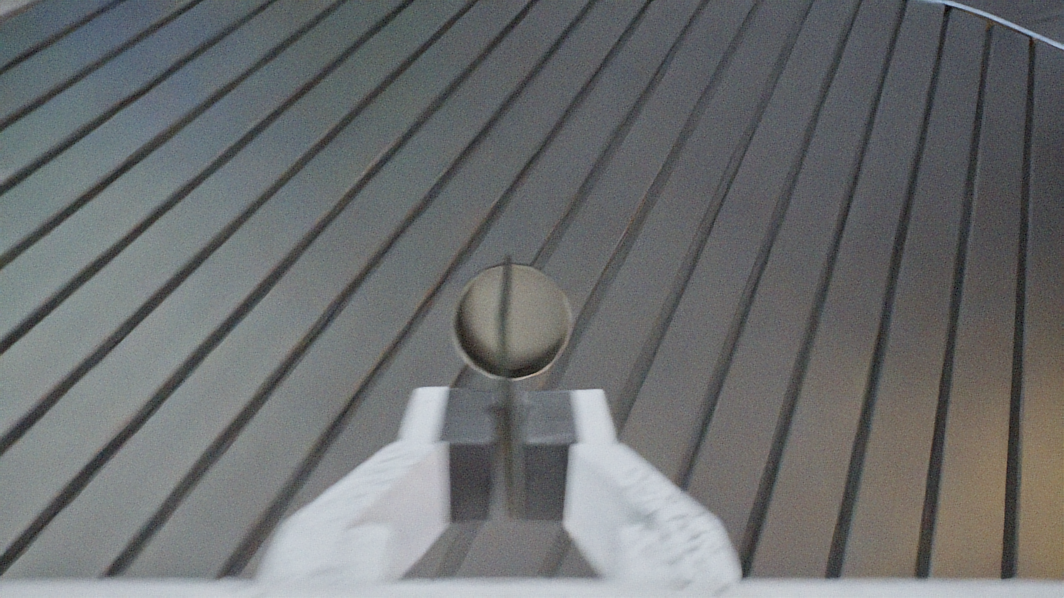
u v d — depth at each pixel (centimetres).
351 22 53.2
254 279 38.7
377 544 6.6
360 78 49.6
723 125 52.1
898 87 58.2
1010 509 37.5
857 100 56.3
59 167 41.3
